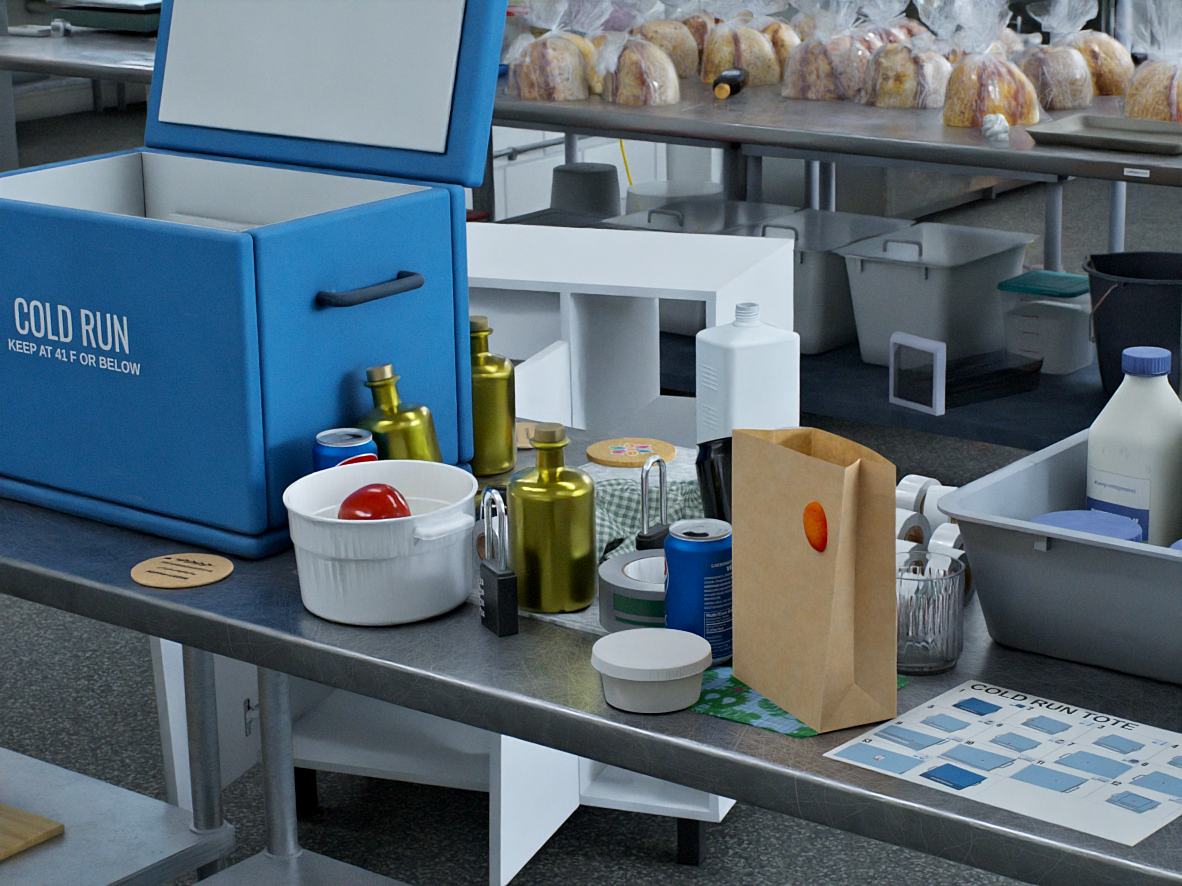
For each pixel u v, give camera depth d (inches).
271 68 115.06
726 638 89.64
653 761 84.62
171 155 118.13
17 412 109.07
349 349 104.46
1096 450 95.46
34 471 109.24
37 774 147.39
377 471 99.68
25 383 108.32
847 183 342.79
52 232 105.14
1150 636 87.19
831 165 279.23
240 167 115.25
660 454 114.54
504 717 88.33
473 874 156.69
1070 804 78.20
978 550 90.17
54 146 431.95
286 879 133.39
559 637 93.31
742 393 105.94
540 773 150.08
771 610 86.18
